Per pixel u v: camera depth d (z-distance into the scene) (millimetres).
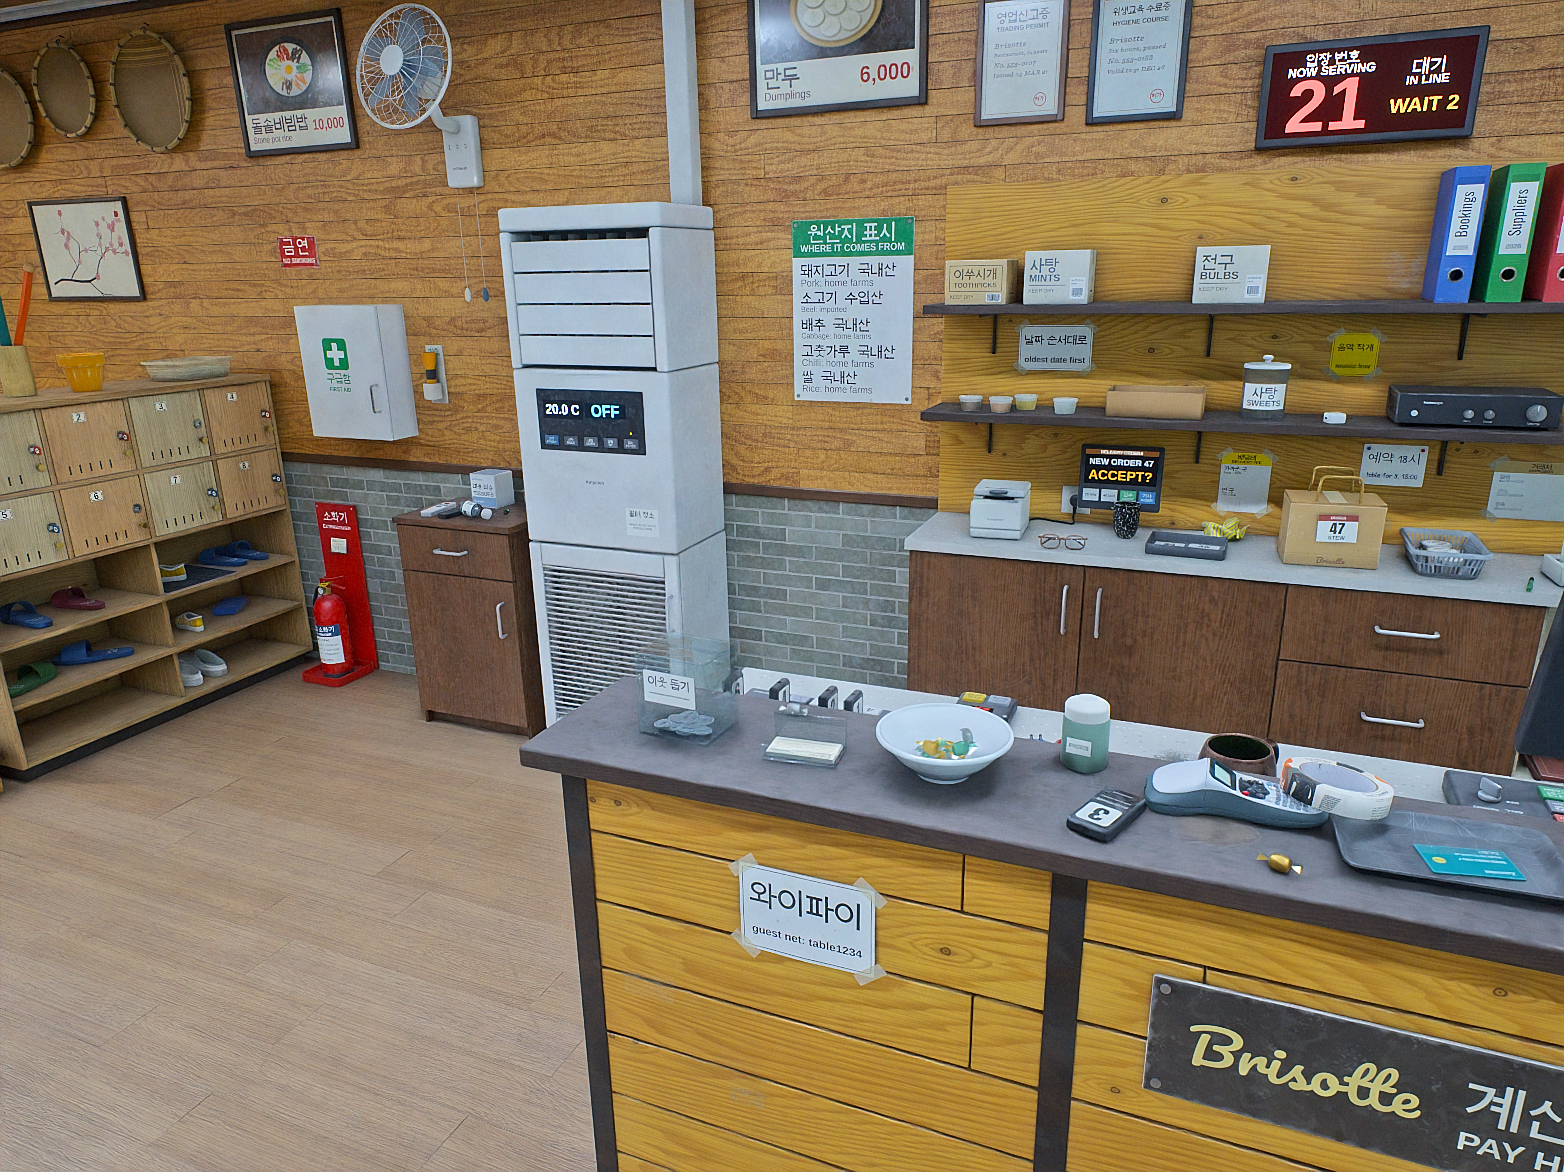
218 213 4159
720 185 3305
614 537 3376
